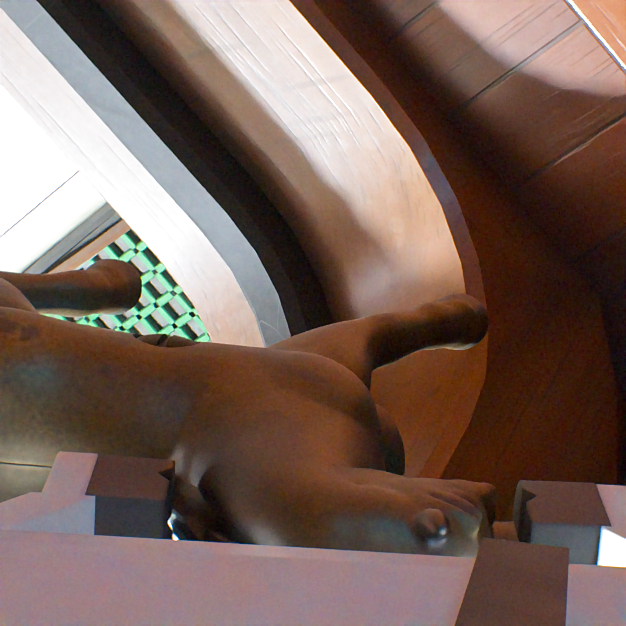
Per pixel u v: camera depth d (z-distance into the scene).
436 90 0.456
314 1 0.443
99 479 0.223
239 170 0.470
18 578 0.172
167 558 0.179
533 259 0.456
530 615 0.154
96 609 0.167
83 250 0.838
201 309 0.499
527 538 0.222
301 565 0.179
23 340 0.250
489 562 0.176
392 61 0.454
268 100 0.458
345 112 0.452
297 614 0.169
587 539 0.219
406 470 0.404
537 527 0.219
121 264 0.302
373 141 0.452
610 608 0.174
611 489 0.231
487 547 0.183
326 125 0.456
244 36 0.451
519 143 0.455
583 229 0.461
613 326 0.473
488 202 0.454
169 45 0.461
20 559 0.176
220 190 0.464
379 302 0.458
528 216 0.464
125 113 0.460
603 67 0.436
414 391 0.436
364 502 0.215
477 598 0.159
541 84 0.444
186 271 0.497
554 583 0.169
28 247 0.834
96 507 0.218
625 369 0.479
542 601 0.160
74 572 0.174
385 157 0.452
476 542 0.217
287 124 0.460
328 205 0.466
